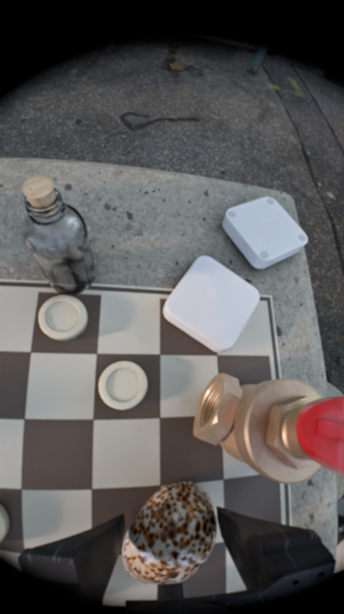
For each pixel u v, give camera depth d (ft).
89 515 0.552
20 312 0.641
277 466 0.431
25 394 0.594
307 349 0.797
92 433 0.604
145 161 3.917
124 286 0.721
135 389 0.625
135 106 4.251
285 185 4.458
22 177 0.746
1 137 3.506
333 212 4.560
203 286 0.706
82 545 0.349
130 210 0.794
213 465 0.643
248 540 0.381
